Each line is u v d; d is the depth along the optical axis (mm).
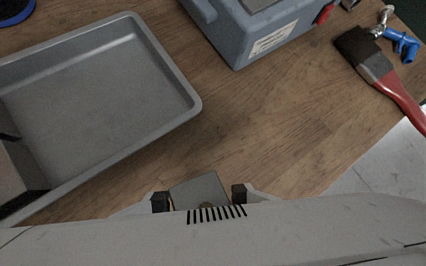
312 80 276
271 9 196
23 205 182
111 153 208
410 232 61
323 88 276
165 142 223
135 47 246
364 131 266
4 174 163
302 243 59
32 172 181
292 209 79
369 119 273
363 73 284
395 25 333
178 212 82
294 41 291
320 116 262
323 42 299
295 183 232
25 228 75
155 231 68
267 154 237
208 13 204
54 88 217
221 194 132
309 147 248
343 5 322
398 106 286
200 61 258
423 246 55
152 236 66
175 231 68
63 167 198
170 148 222
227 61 249
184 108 233
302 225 68
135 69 238
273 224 69
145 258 56
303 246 57
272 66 273
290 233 64
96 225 74
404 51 319
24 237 68
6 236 69
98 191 200
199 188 134
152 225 72
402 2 860
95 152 206
